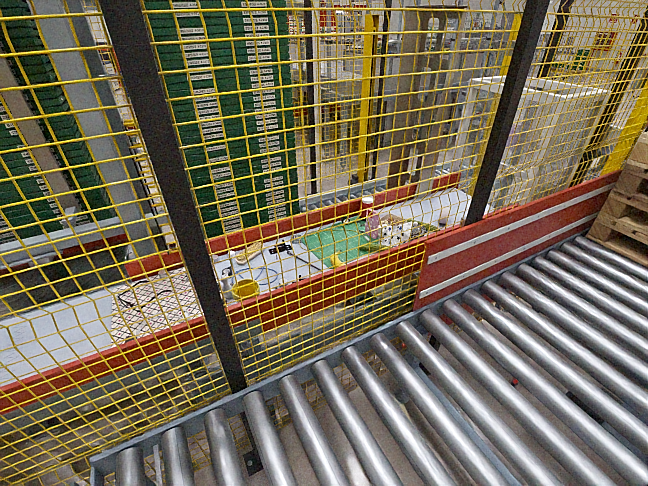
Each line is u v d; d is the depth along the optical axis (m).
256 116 1.628
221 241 1.455
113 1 0.492
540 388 1.149
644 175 1.569
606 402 1.089
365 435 1.022
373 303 1.395
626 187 1.653
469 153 5.126
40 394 0.912
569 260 1.736
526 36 0.951
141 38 0.534
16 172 1.276
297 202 2.032
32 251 1.248
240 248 1.525
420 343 1.309
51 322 1.166
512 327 1.369
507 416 1.768
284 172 1.875
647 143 1.525
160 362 1.069
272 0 1.397
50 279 1.360
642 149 1.549
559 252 1.789
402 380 1.195
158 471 1.001
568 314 1.418
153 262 1.350
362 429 1.037
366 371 1.207
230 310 1.096
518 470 0.961
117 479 0.929
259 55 1.484
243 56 1.455
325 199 3.692
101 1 0.486
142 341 0.990
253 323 1.184
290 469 0.960
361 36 16.108
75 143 1.324
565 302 1.523
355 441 1.017
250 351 1.240
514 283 1.606
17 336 1.113
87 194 1.452
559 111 1.378
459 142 1.906
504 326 1.389
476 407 1.091
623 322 1.438
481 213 1.344
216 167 1.668
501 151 1.184
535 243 1.710
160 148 0.639
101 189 1.506
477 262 1.511
